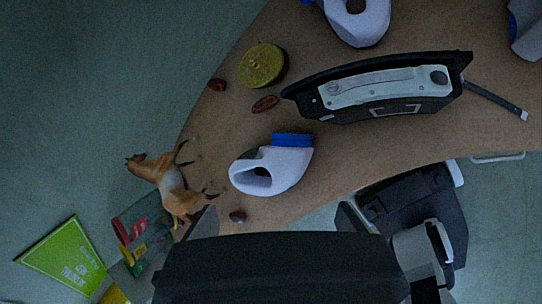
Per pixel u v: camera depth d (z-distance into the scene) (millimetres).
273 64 71
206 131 170
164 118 92
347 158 198
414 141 152
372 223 867
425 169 563
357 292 58
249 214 316
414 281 451
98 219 115
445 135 129
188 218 227
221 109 137
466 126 106
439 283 344
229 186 270
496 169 501
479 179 596
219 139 188
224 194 286
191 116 134
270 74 85
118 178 105
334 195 249
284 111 150
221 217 338
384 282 63
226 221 344
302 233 63
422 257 397
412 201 702
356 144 179
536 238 618
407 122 135
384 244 71
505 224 693
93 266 168
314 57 73
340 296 56
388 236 910
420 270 408
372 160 191
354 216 103
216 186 273
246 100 130
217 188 276
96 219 109
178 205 192
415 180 621
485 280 1034
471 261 981
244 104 136
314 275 55
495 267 926
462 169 603
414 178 616
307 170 225
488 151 117
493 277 986
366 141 172
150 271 434
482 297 1150
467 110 87
